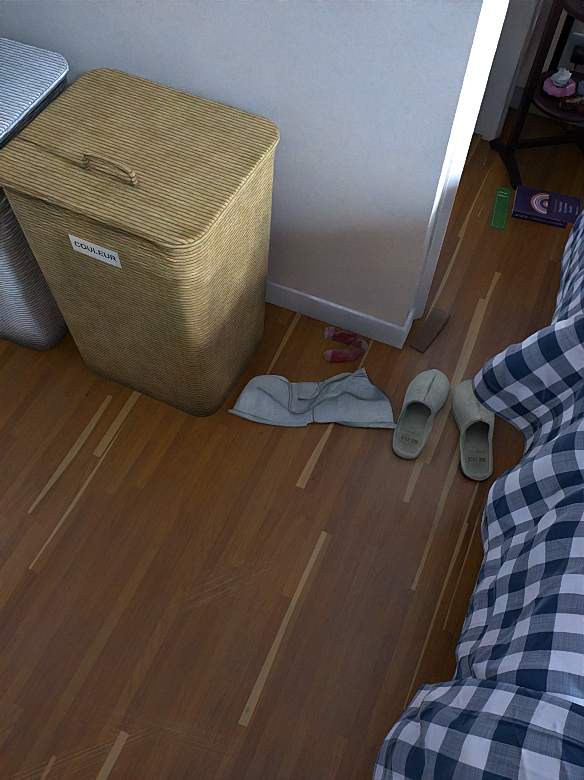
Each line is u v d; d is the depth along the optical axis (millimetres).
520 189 2047
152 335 1411
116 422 1625
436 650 1372
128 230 1150
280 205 1556
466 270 1905
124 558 1454
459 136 1335
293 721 1298
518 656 860
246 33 1262
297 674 1342
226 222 1223
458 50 1133
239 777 1247
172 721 1293
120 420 1628
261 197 1334
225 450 1593
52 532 1479
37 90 1331
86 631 1374
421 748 830
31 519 1493
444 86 1190
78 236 1241
